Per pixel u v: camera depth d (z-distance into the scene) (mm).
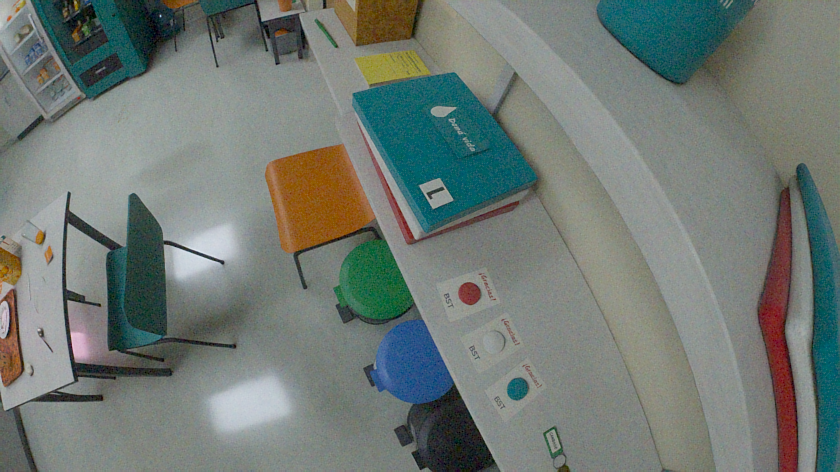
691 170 83
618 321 411
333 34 601
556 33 96
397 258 409
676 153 84
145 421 947
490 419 347
